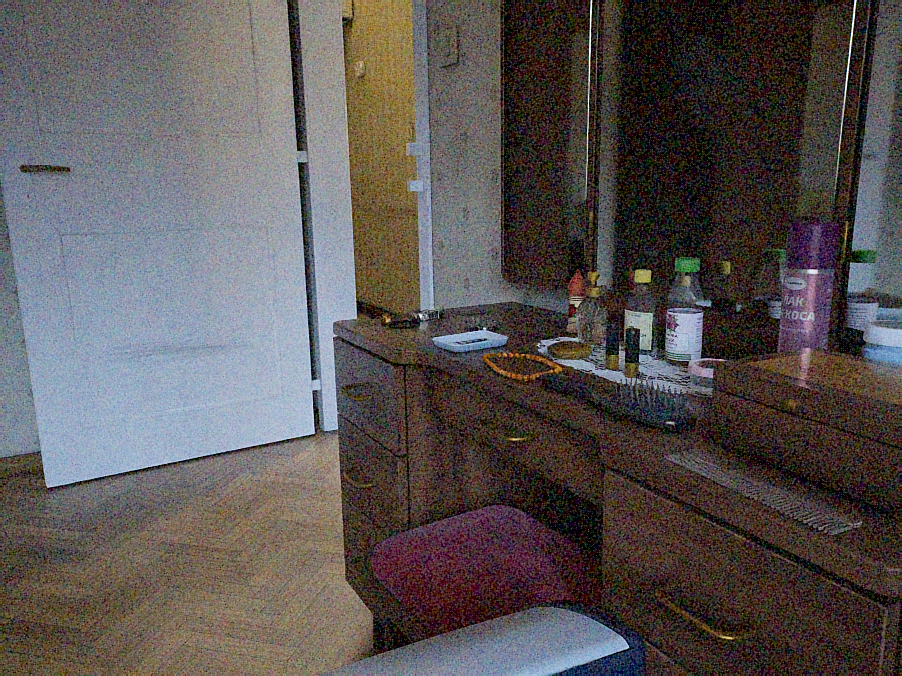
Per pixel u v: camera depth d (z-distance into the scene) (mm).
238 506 2302
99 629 1686
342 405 1437
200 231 2571
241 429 2770
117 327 2486
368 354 1287
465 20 1712
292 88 2652
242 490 2421
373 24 5007
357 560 1433
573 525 1449
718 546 634
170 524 2191
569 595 939
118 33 2344
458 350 1144
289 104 2656
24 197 2283
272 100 2622
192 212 2546
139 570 1935
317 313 2876
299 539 2079
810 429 627
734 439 705
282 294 2763
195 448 2693
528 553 1040
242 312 2696
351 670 553
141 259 2488
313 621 1691
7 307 2504
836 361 712
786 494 610
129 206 2442
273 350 2782
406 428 1229
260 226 2673
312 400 2901
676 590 685
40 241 2329
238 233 2639
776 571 585
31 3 2217
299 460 2672
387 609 1069
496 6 1598
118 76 2363
